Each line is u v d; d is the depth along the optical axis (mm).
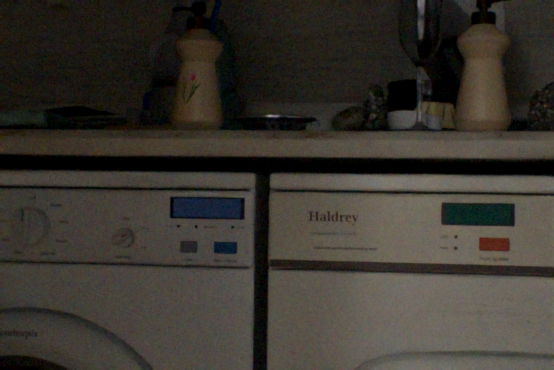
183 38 1480
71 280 1455
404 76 2078
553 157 1355
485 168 1805
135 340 1438
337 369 1389
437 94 1569
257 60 2130
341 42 2101
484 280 1358
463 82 1425
